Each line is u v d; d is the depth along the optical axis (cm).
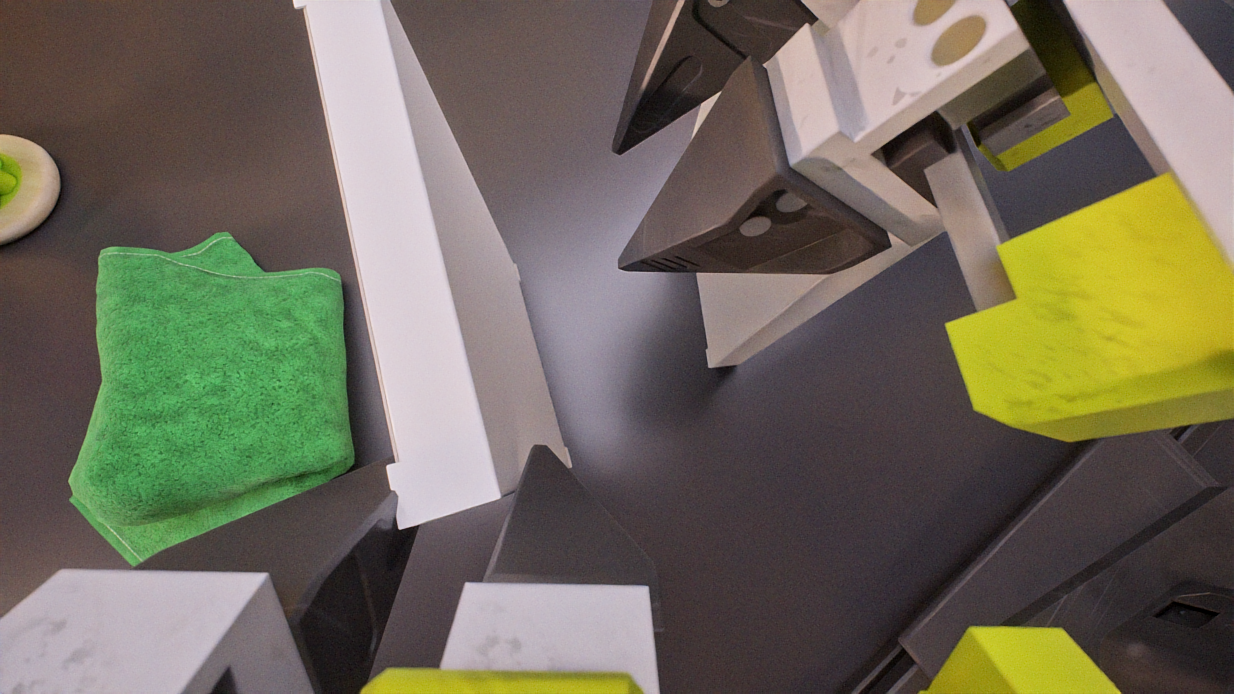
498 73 34.5
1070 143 35.2
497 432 10.6
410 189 10.5
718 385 30.2
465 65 34.5
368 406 29.0
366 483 9.3
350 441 26.9
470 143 33.2
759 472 29.1
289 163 32.3
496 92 34.1
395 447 9.4
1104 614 23.8
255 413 23.6
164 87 33.1
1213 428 27.7
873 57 6.5
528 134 33.5
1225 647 20.2
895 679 24.5
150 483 21.4
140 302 24.0
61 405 28.2
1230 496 25.4
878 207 7.9
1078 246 5.2
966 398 30.6
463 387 9.6
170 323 24.1
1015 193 34.1
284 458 24.1
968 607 24.5
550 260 31.5
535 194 32.5
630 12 36.2
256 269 29.7
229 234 30.7
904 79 6.1
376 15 11.4
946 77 5.6
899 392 30.5
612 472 28.7
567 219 32.2
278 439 23.9
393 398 9.5
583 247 31.8
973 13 5.6
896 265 32.5
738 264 10.0
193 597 5.1
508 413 12.7
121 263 25.3
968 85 5.8
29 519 26.8
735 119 7.6
